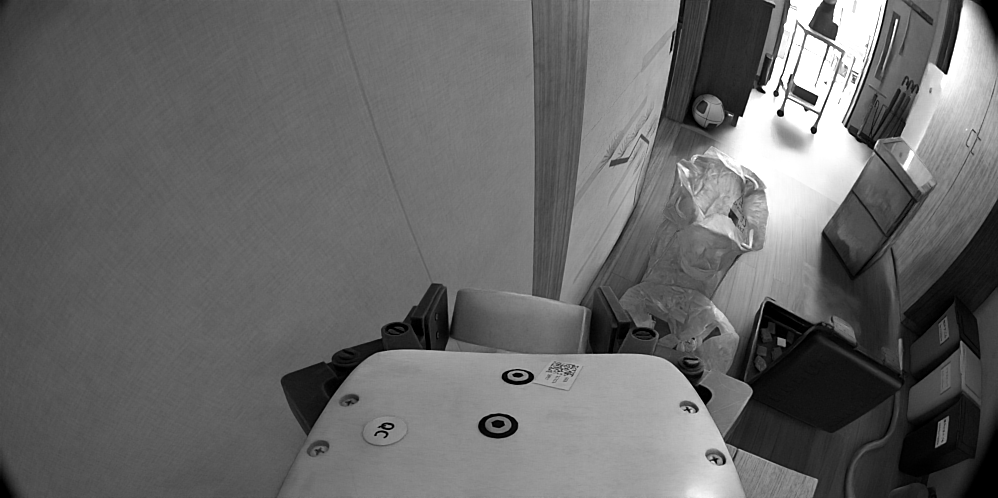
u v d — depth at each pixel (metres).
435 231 0.227
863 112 1.748
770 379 0.750
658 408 0.070
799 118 2.046
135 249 0.075
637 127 0.855
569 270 0.821
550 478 0.051
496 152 0.248
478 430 0.065
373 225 0.176
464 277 0.289
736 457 0.285
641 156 1.107
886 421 0.620
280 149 0.115
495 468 0.055
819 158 1.716
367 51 0.126
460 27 0.162
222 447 0.128
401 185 0.182
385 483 0.050
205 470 0.118
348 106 0.132
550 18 0.226
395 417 0.069
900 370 0.412
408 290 0.228
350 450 0.059
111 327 0.069
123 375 0.074
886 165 0.799
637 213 1.528
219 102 0.086
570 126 0.346
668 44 0.855
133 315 0.078
